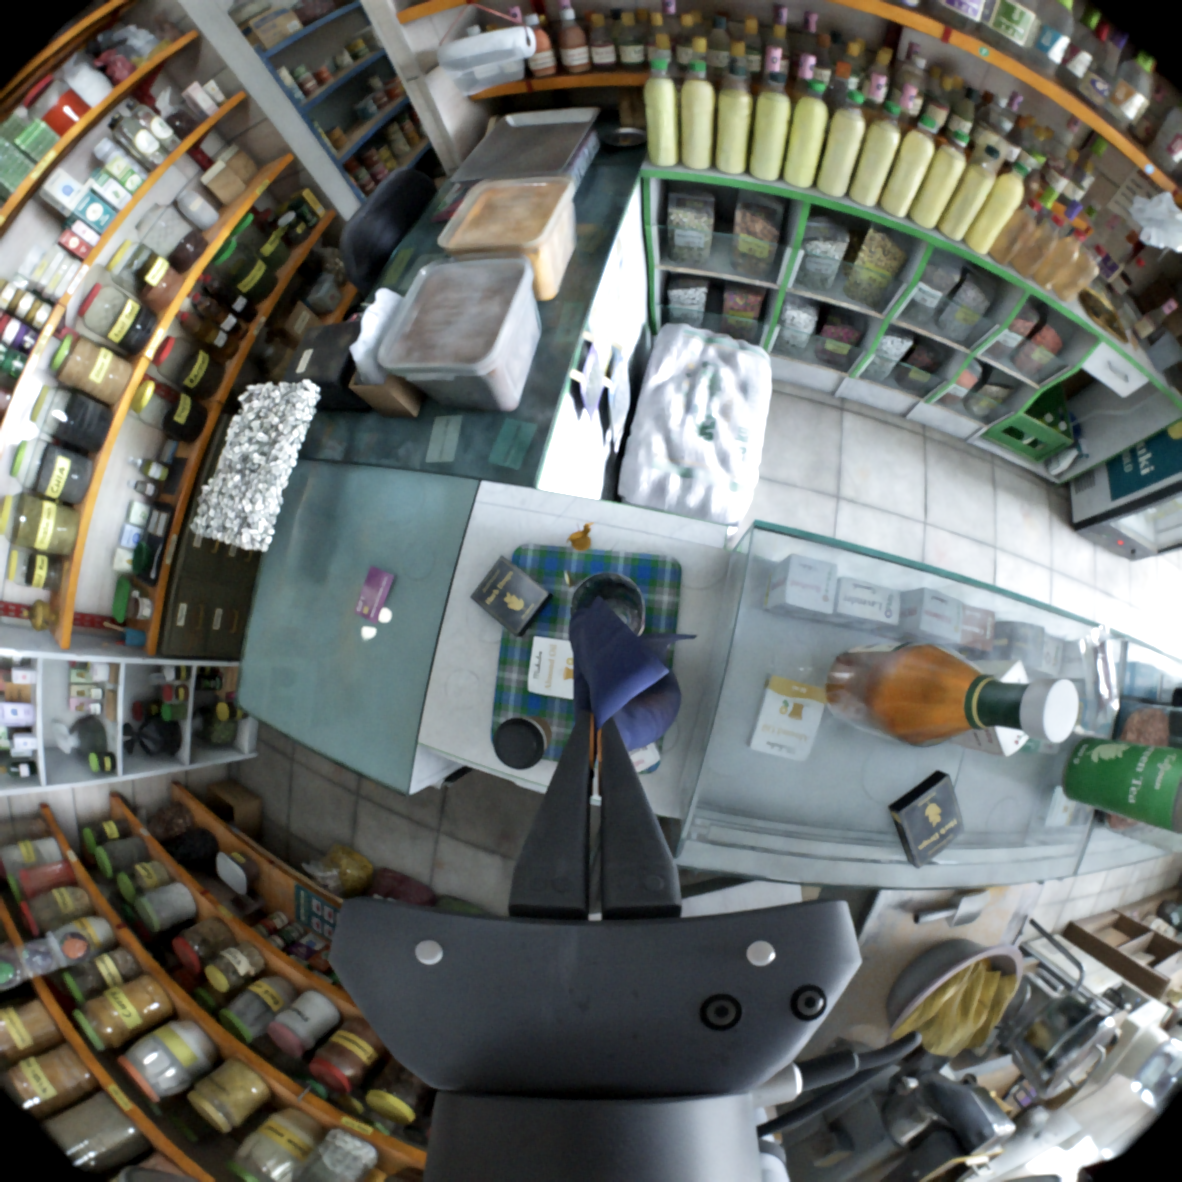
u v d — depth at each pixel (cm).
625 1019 5.7
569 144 66.8
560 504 66.7
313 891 118.2
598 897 74.6
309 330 67.2
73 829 75.6
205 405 119.1
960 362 103.8
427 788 156.4
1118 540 109.9
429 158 181.2
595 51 53.8
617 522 65.1
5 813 44.7
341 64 86.6
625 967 6.7
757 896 61.3
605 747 14.7
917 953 48.9
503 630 64.8
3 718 46.9
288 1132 28.4
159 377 106.0
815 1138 29.5
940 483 144.1
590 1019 5.7
